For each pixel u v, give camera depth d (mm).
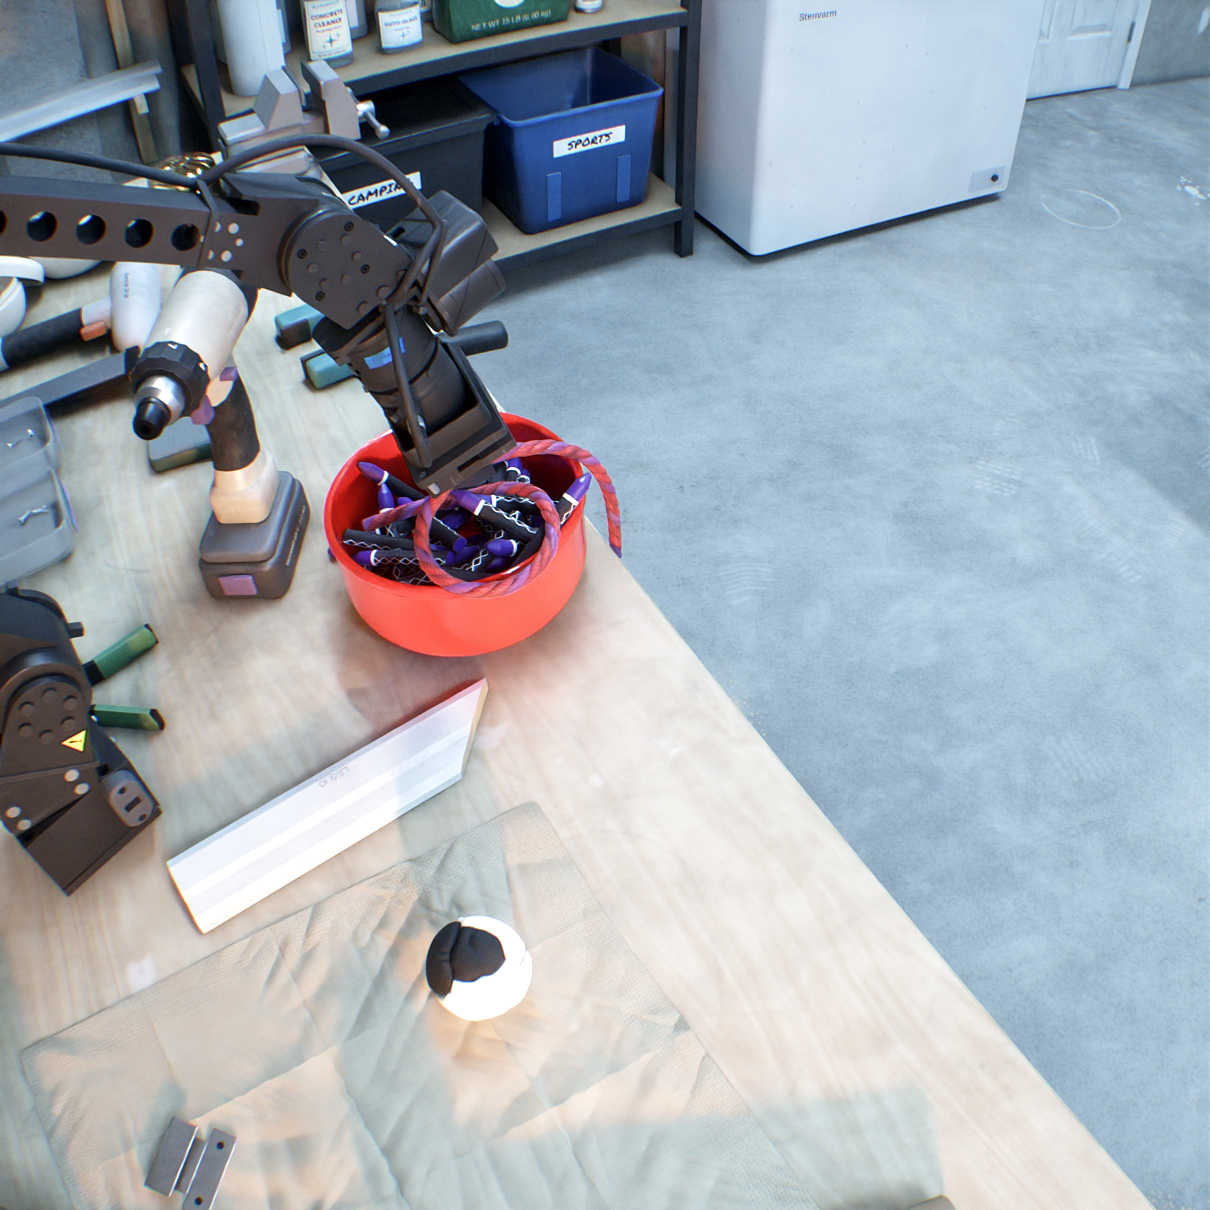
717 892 697
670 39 2744
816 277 2889
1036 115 3868
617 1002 639
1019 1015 1551
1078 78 4030
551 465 861
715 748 774
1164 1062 1506
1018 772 1854
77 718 582
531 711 782
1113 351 2775
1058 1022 1546
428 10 2247
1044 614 2112
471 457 687
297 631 812
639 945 667
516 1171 560
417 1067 596
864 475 2347
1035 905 1681
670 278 2831
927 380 2605
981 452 2435
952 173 3088
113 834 656
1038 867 1728
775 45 2417
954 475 2372
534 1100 590
